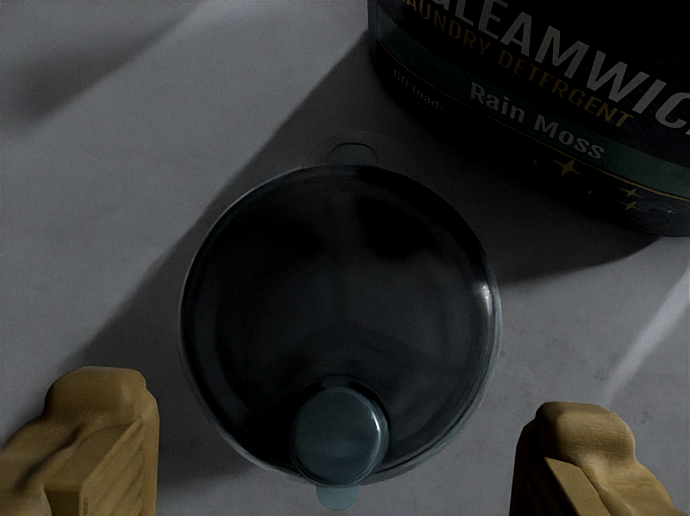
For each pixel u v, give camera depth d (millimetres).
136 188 327
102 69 342
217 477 296
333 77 333
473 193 316
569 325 300
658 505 108
